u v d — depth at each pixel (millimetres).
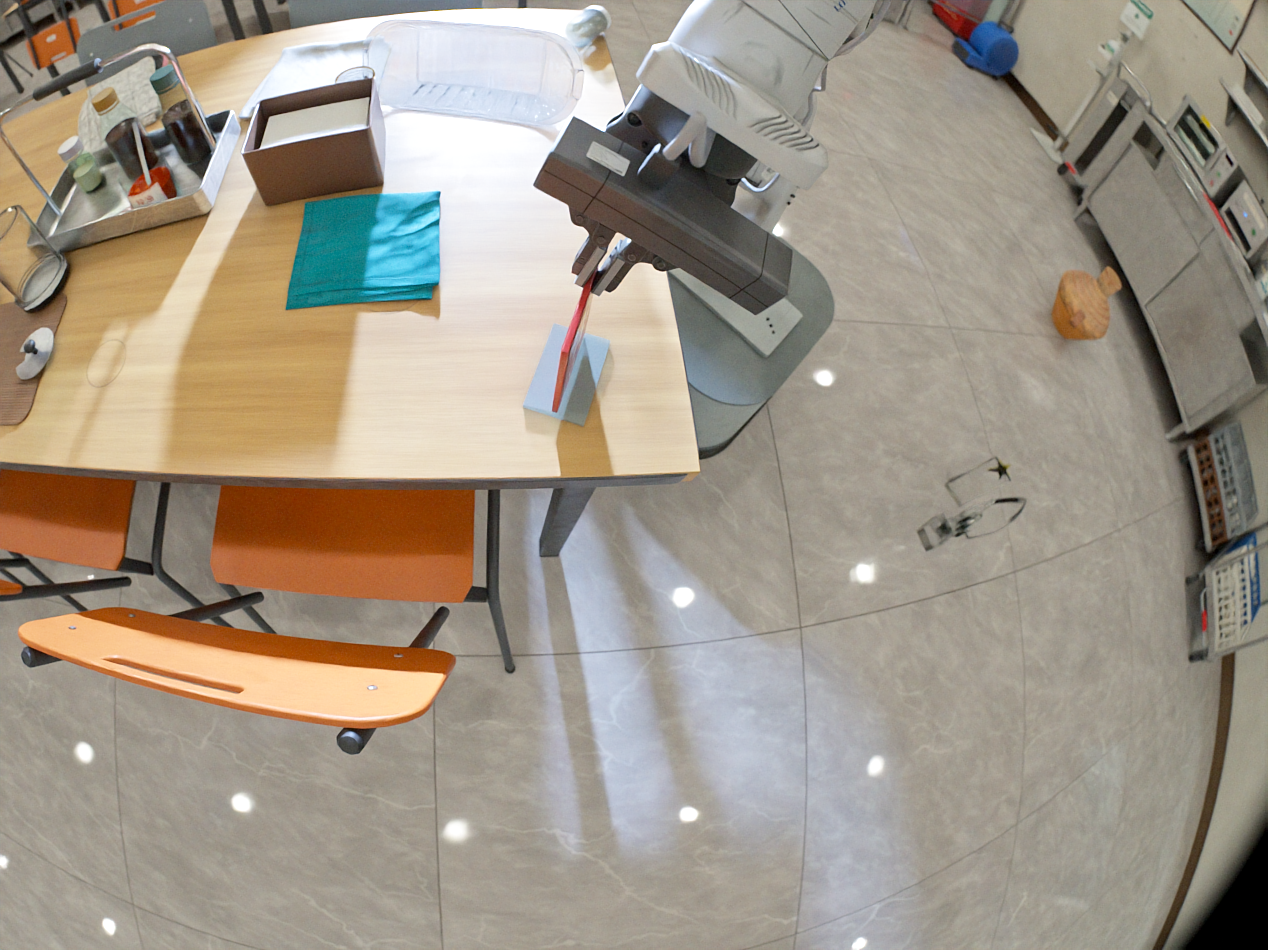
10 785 745
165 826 791
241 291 473
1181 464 1113
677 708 959
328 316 460
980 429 1215
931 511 1119
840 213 1549
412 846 830
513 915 760
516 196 521
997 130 1985
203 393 428
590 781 898
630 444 410
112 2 1421
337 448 408
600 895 779
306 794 868
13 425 411
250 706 267
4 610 969
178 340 451
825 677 967
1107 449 1170
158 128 607
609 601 1059
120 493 687
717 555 1096
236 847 793
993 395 1263
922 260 1481
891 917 651
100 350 448
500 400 426
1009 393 1266
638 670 996
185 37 794
